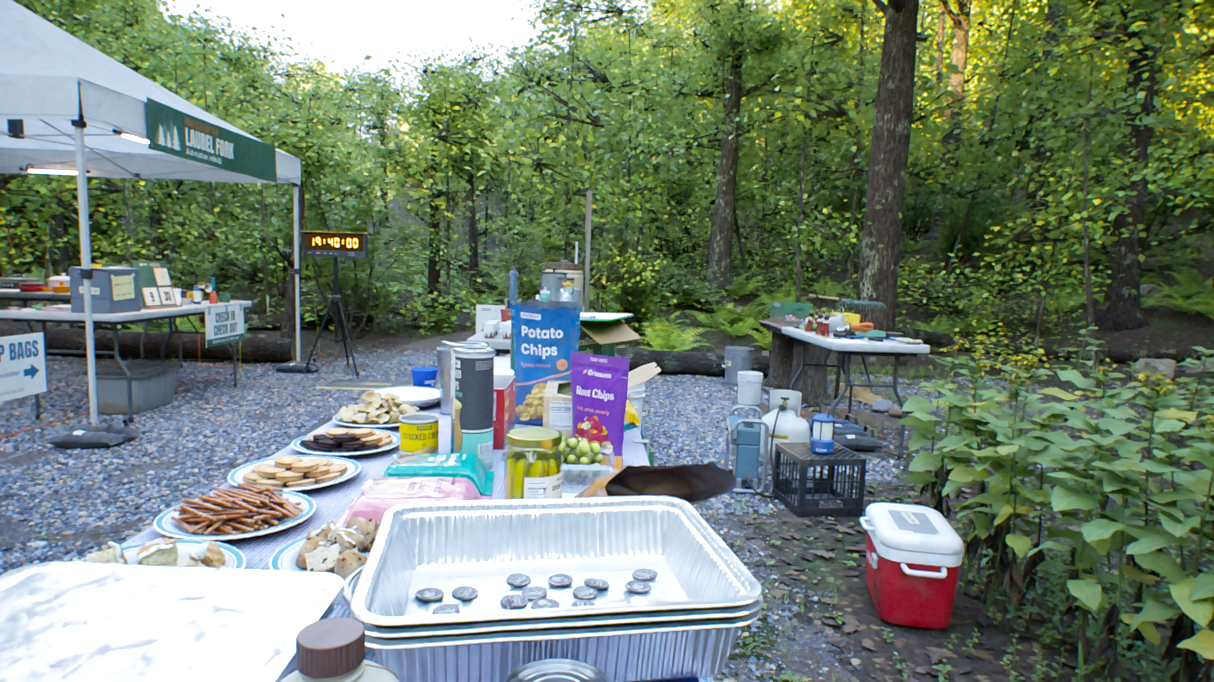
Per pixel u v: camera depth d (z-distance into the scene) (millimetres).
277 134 8604
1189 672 1750
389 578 622
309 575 755
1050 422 2296
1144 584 2338
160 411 5183
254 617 667
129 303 4741
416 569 736
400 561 685
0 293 6389
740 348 7638
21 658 576
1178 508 1830
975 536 2624
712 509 3489
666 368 7887
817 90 9580
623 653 564
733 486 935
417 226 10797
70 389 5871
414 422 1389
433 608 659
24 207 30117
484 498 1226
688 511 763
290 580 745
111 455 4032
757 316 11284
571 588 711
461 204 10839
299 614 677
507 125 9062
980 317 12739
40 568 731
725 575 632
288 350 7657
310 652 427
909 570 2297
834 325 4971
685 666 581
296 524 1086
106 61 5729
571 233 9904
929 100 12019
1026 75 11424
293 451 1496
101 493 3415
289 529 1065
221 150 5526
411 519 746
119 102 4346
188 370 7052
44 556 2675
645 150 9406
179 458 4028
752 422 3692
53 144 6869
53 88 4000
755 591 576
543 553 767
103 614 653
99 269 4532
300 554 924
